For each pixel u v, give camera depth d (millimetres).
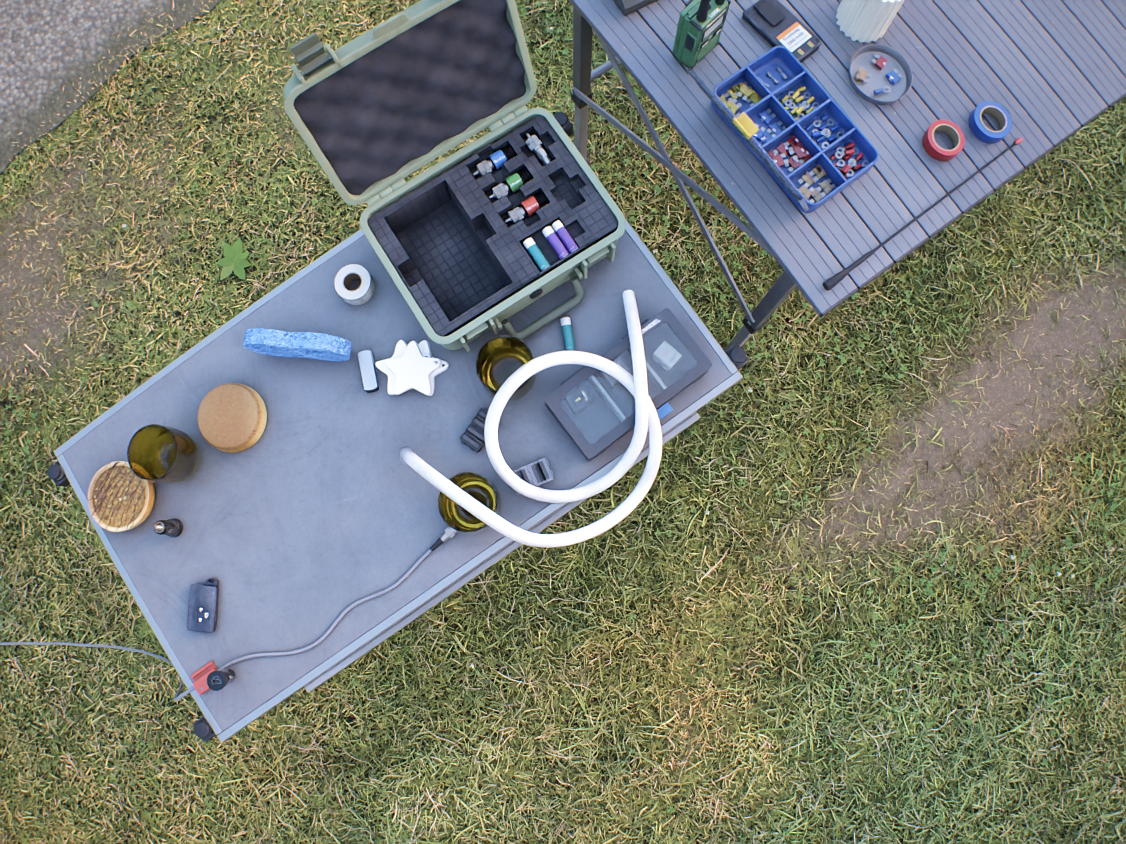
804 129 1084
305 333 1093
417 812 1642
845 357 1770
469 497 1038
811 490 1741
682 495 1740
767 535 1727
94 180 1845
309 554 1132
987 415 1760
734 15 1113
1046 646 1692
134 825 1645
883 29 1087
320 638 1112
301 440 1154
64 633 1701
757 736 1672
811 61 1103
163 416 1159
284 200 1833
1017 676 1684
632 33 1109
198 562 1131
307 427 1156
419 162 1105
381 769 1665
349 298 1151
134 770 1661
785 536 1728
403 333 1174
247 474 1148
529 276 1098
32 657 1694
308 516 1140
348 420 1158
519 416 1158
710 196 1245
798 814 1648
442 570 1129
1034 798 1647
